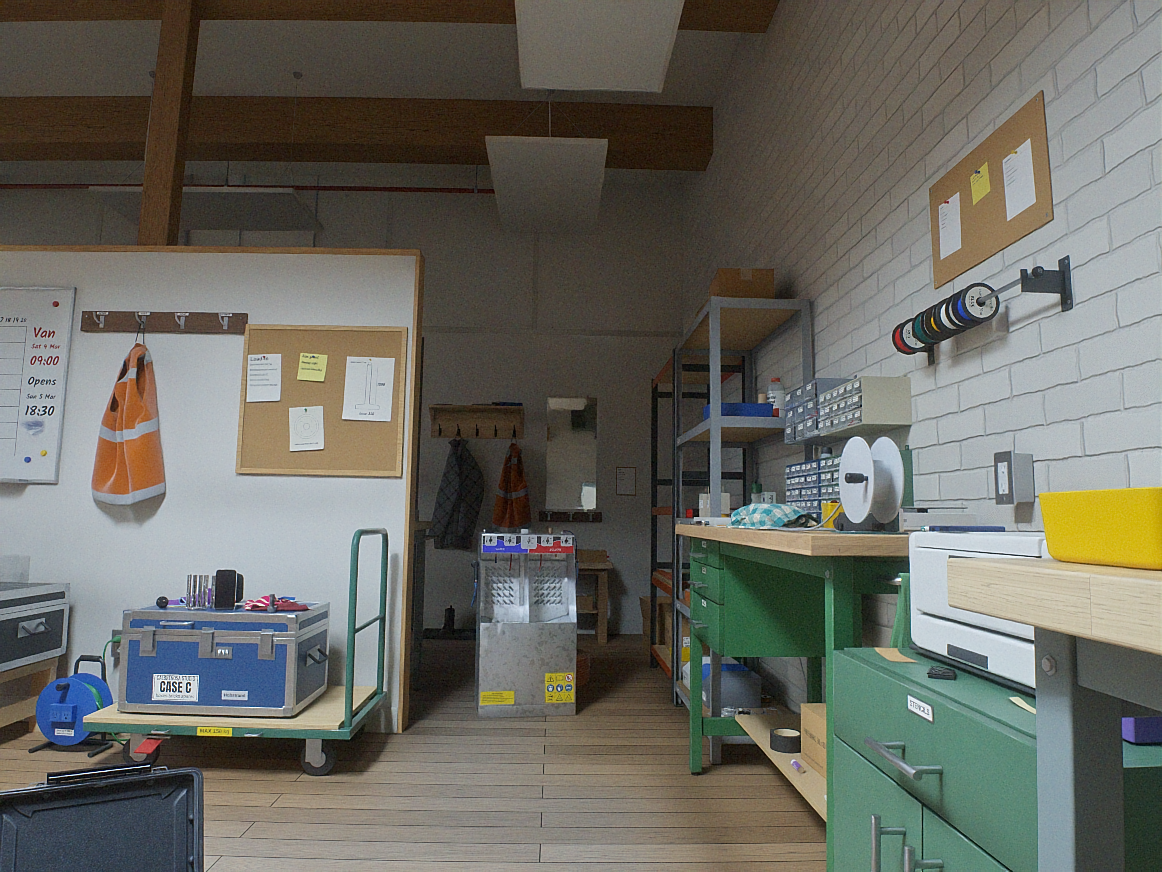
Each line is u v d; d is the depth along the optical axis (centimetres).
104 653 296.5
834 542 132.4
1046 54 153.0
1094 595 40.9
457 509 580.1
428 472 594.3
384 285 332.3
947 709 84.1
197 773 169.5
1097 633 40.6
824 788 193.5
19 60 450.4
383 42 437.9
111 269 329.6
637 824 222.0
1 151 499.9
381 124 495.5
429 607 582.8
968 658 97.5
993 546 93.7
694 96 491.9
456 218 618.0
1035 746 68.4
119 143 491.3
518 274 614.2
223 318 326.7
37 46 436.7
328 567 318.1
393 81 478.9
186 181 615.2
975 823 77.4
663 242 620.7
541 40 287.7
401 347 327.7
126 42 435.1
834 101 277.4
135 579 315.1
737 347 381.2
